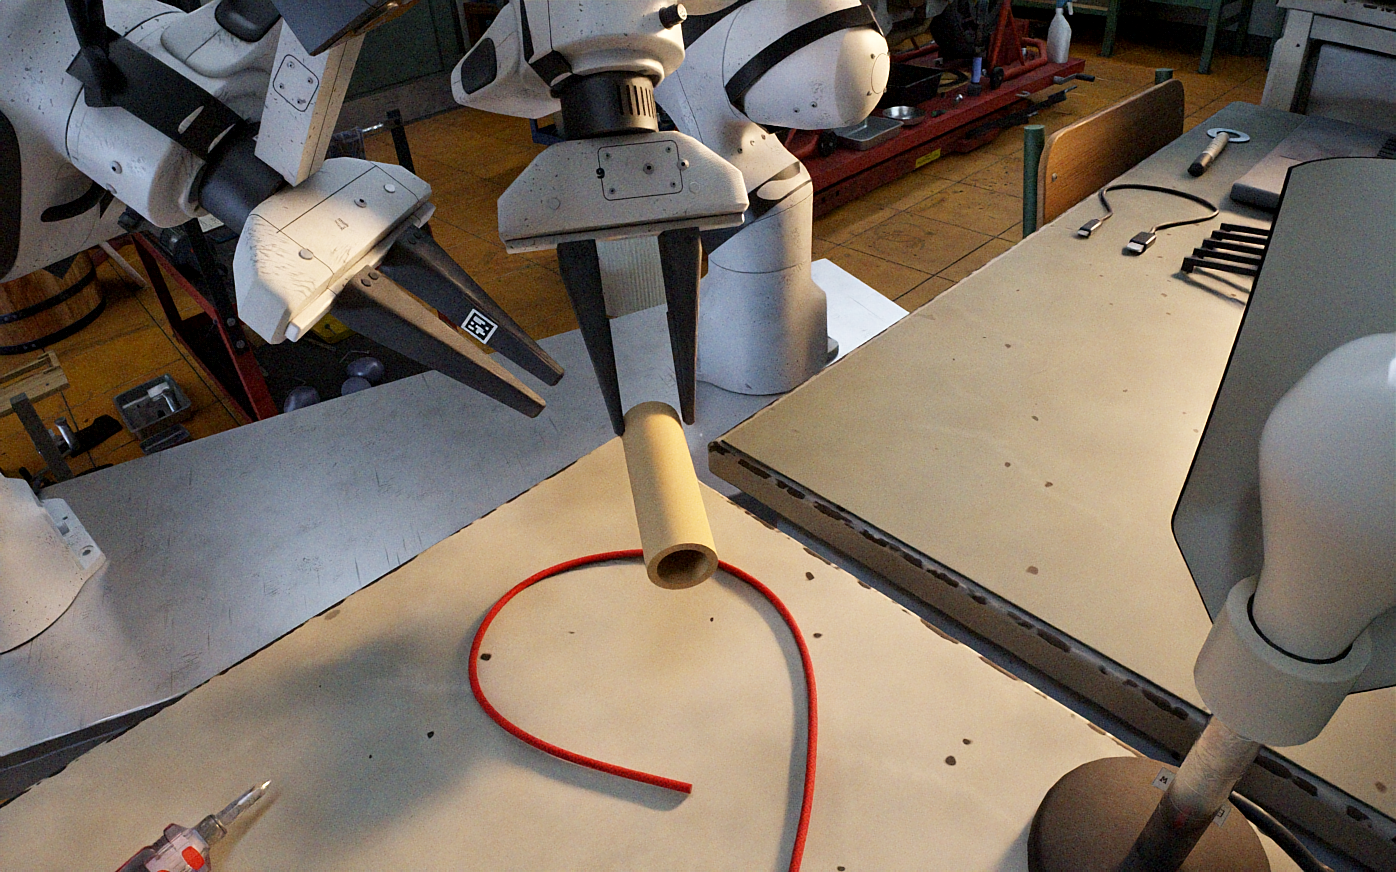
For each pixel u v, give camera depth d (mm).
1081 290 667
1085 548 440
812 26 679
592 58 401
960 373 584
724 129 784
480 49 436
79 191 386
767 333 876
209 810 354
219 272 1484
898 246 2474
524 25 403
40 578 702
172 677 652
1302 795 321
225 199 355
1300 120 993
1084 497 472
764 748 362
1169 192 818
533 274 2527
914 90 2892
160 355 2321
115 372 2266
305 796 358
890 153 2667
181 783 366
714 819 338
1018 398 554
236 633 687
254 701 403
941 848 318
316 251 353
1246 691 211
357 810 352
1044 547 443
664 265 441
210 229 1790
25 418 1421
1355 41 958
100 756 380
